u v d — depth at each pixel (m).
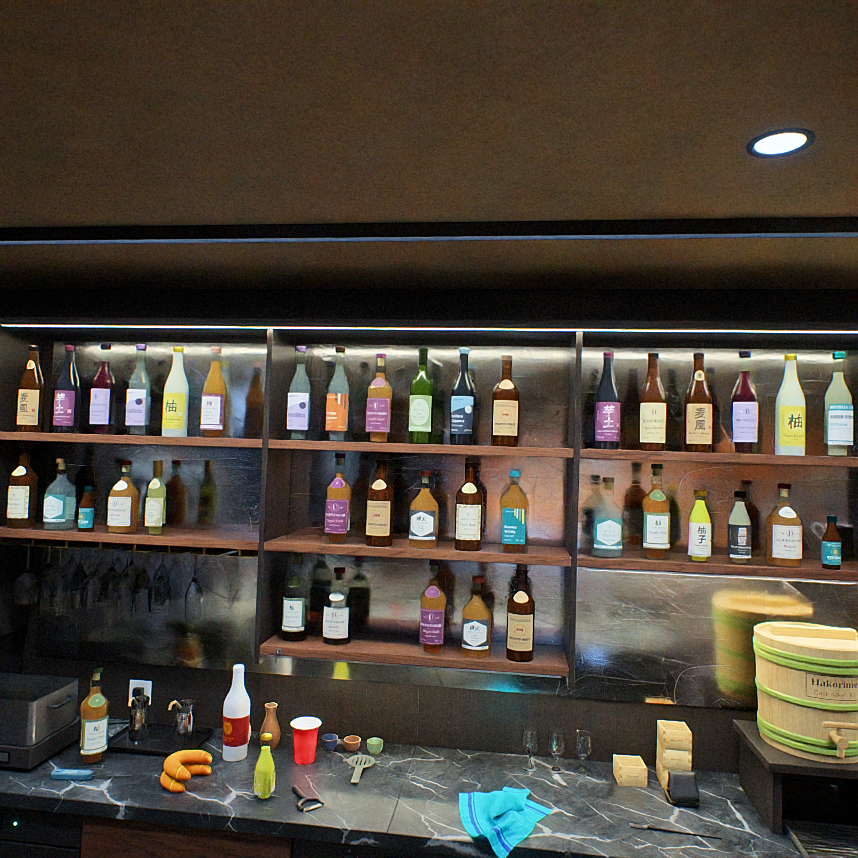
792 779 1.996
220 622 2.355
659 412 1.992
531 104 1.096
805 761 1.790
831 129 1.146
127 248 1.971
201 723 2.353
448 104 1.104
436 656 2.045
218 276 2.259
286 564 2.329
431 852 1.713
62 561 2.441
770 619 2.127
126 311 2.478
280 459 2.242
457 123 1.167
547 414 2.242
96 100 1.128
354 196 1.514
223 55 0.987
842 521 2.112
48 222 1.761
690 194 1.443
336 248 1.906
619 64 0.978
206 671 2.359
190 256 2.033
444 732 2.245
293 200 1.550
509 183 1.415
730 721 2.133
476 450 2.042
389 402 2.114
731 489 2.158
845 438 1.922
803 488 2.131
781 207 1.499
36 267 2.218
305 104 1.119
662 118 1.127
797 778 1.995
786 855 1.685
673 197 1.462
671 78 1.009
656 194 1.448
